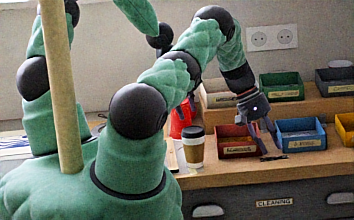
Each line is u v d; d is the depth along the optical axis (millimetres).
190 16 2879
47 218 1846
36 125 2031
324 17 2908
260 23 2901
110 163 1830
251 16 2892
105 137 1843
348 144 2489
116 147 1816
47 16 1836
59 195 1865
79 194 1857
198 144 2402
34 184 1930
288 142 2475
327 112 2673
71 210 1824
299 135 2579
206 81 2791
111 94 2948
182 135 2408
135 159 1811
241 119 2349
